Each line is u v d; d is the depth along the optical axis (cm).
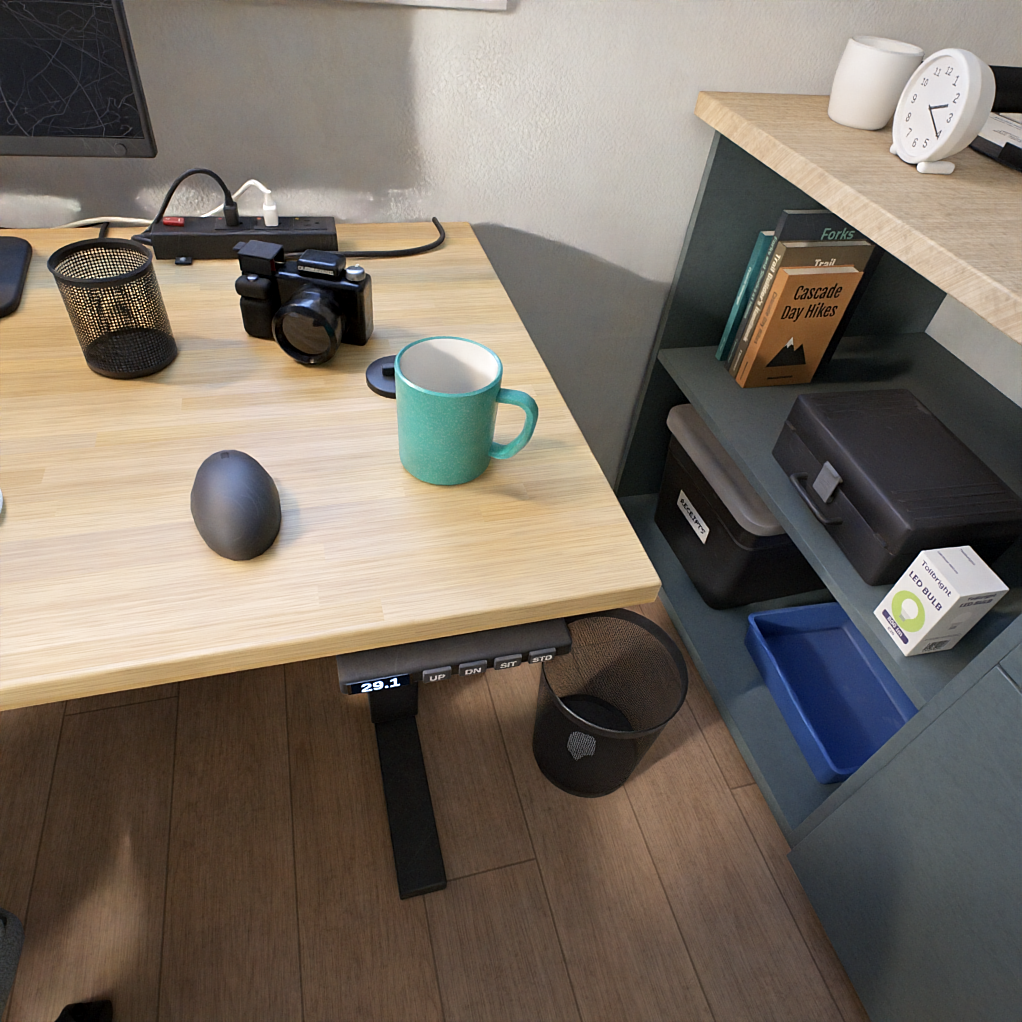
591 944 99.8
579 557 53.1
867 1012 88.2
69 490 53.2
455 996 94.0
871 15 95.8
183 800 108.8
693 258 112.1
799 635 127.9
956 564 75.2
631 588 51.5
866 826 84.2
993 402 121.4
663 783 117.9
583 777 108.4
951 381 125.2
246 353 68.3
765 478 100.6
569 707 126.1
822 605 124.7
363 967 95.3
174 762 112.8
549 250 108.7
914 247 65.0
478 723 122.6
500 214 102.5
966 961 72.2
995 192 75.1
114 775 110.5
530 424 54.2
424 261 85.8
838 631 129.4
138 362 65.0
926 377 125.3
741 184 104.9
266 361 67.6
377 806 110.8
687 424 126.2
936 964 76.2
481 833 109.4
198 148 86.4
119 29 60.6
